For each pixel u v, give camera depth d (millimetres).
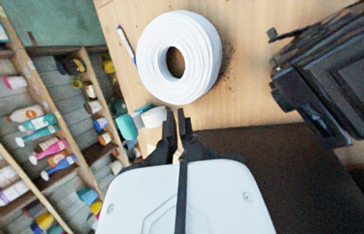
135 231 71
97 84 1309
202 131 325
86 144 1640
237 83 250
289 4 177
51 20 974
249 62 227
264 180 149
